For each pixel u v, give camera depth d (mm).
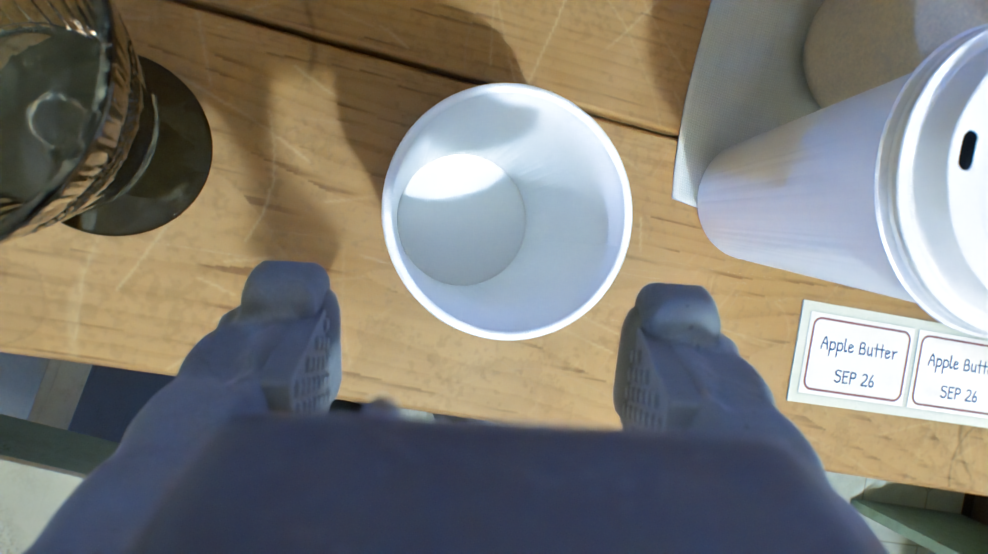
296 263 132
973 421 361
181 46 262
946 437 359
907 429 353
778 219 249
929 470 358
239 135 269
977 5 243
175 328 267
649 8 307
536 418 305
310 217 277
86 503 77
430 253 281
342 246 280
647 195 312
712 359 123
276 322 122
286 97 272
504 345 299
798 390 334
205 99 265
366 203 282
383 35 280
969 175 176
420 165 270
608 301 310
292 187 275
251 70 269
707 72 314
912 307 350
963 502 1503
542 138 235
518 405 302
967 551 1207
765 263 290
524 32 294
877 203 189
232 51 267
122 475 82
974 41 184
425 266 281
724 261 323
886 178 185
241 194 270
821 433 341
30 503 291
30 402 1058
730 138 319
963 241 176
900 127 184
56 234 256
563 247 250
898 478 354
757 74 321
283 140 273
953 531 1328
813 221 228
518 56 294
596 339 310
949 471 361
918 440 355
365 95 280
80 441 332
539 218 276
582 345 308
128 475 82
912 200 183
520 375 302
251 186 271
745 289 327
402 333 288
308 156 275
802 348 334
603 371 311
